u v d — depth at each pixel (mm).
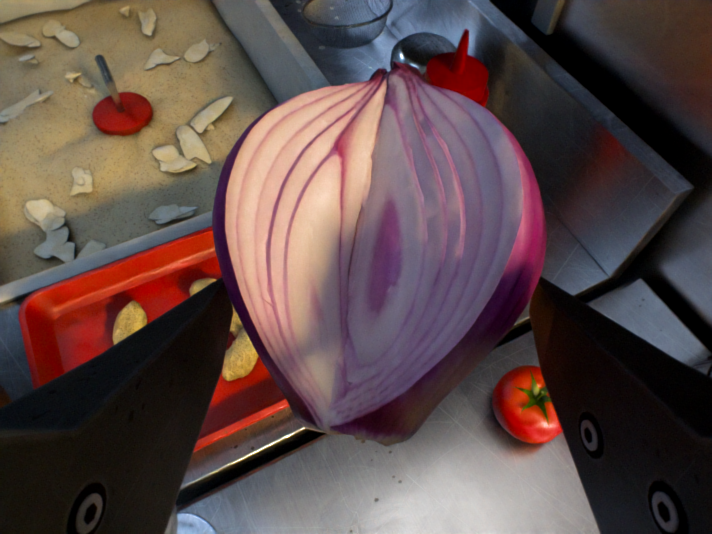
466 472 416
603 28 466
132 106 758
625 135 450
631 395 85
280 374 105
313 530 391
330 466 416
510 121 562
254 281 102
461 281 99
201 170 713
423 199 109
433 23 620
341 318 113
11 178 702
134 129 741
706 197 438
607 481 94
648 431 81
